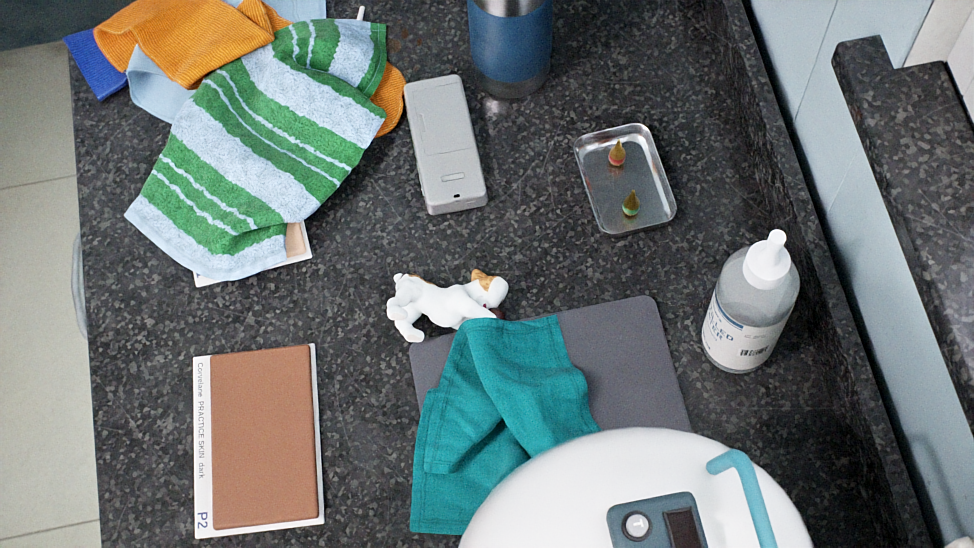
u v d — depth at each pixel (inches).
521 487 29.29
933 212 29.99
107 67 44.55
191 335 40.23
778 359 39.39
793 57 39.32
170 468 38.38
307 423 38.38
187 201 41.79
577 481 28.65
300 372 39.10
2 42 85.47
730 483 28.74
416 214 41.89
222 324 40.37
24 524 72.27
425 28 45.09
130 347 40.11
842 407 37.66
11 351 76.88
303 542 37.31
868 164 34.77
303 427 38.33
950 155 30.63
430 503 37.60
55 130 83.57
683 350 39.60
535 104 43.61
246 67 43.77
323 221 41.86
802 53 38.42
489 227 41.62
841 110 36.01
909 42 30.73
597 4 45.35
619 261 40.97
